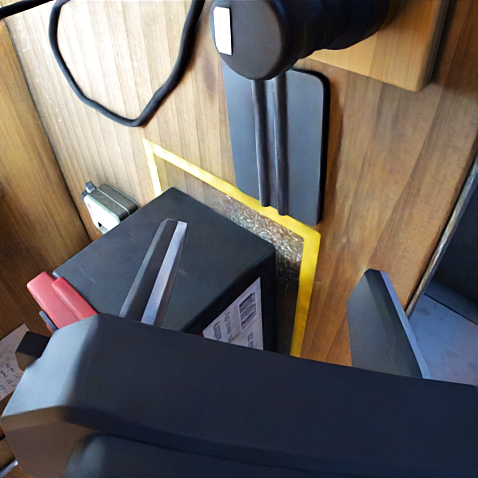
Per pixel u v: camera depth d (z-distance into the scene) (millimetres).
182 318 263
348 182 221
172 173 356
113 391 65
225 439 63
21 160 543
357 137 199
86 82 371
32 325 702
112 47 303
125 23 273
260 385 74
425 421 74
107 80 340
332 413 72
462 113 152
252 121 237
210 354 77
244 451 63
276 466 63
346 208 234
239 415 67
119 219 435
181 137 312
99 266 301
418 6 126
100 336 73
